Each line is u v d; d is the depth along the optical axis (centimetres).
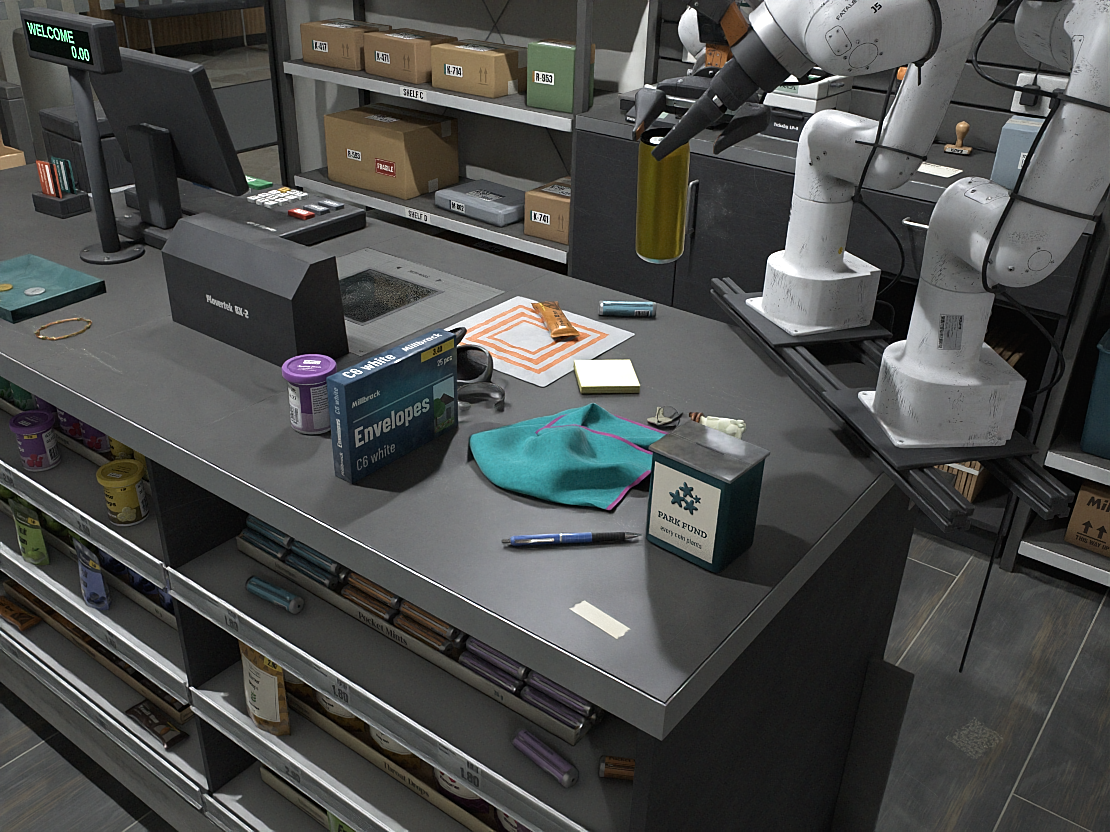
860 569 129.4
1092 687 221.4
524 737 111.5
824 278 140.1
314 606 132.8
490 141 355.1
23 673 188.8
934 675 223.3
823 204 136.9
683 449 99.3
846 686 144.1
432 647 124.1
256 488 111.8
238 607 132.2
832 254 140.5
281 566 137.1
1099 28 90.6
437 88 313.9
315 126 405.7
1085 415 254.5
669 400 132.0
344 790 133.6
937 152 254.8
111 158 200.1
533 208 309.0
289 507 109.0
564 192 309.3
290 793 156.5
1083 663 227.9
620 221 283.7
